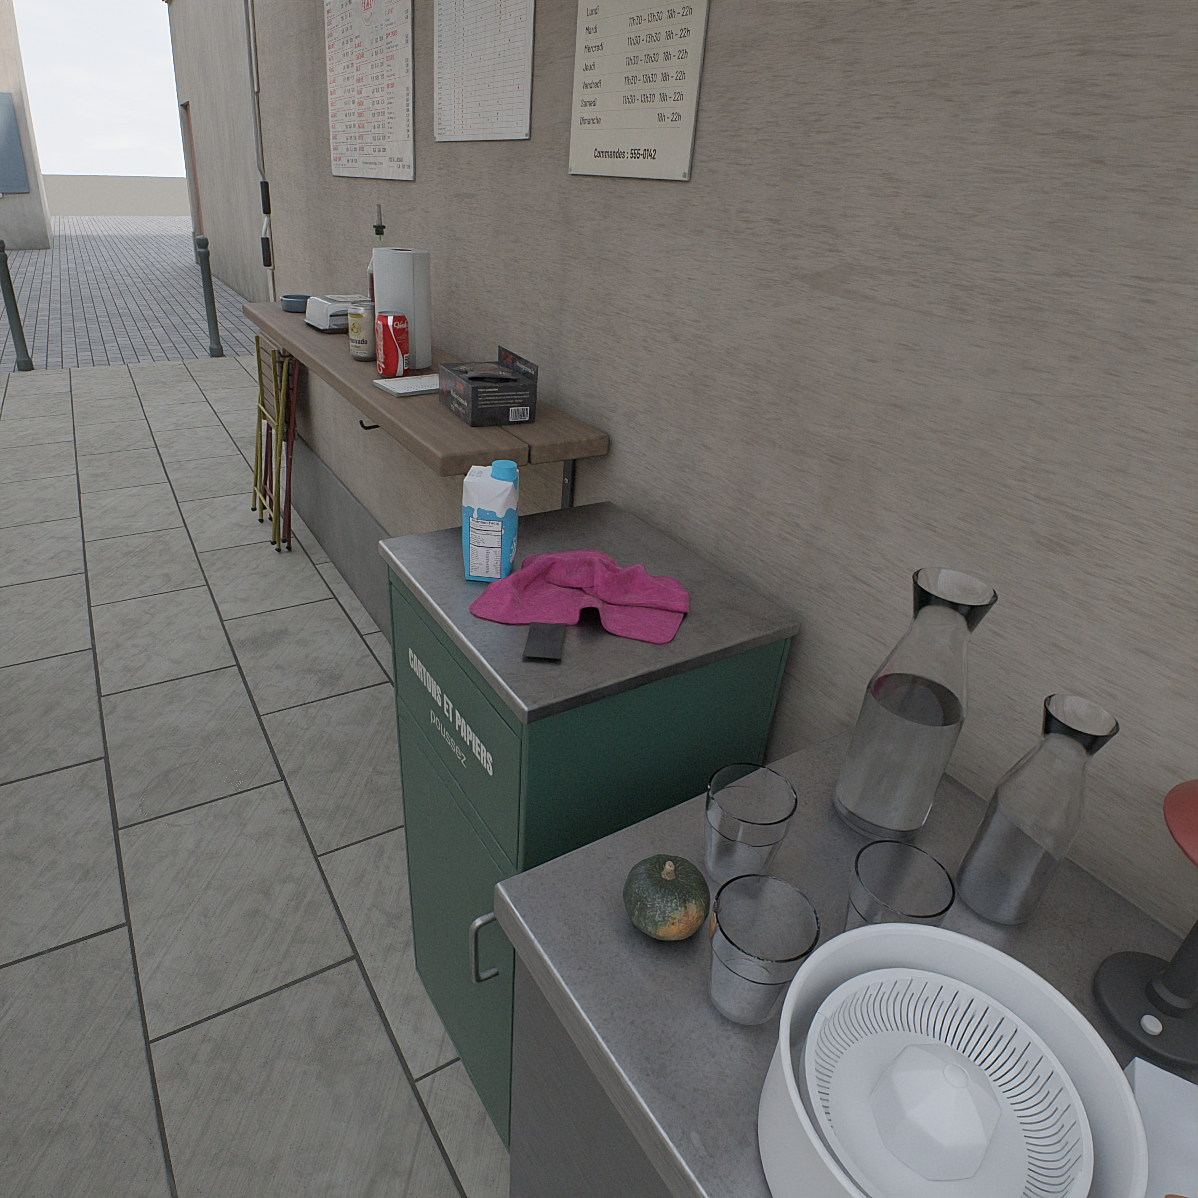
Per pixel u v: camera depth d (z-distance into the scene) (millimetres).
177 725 2135
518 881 656
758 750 1031
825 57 763
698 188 960
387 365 1438
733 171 904
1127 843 671
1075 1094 434
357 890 1694
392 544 1039
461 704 919
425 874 1252
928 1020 514
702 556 1111
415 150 1654
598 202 1141
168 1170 1162
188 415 4714
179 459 4016
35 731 2053
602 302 1187
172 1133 1211
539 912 629
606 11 1022
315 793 1950
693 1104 499
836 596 912
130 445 4159
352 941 1580
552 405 1381
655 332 1094
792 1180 417
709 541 1090
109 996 1412
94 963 1469
